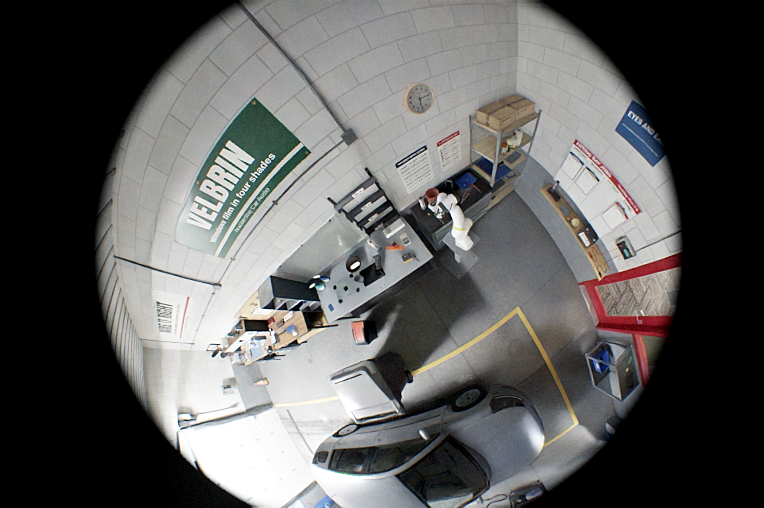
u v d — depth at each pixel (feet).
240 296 6.085
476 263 8.558
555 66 1.539
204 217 2.824
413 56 2.307
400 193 6.482
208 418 3.873
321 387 9.285
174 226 2.227
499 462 2.201
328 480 2.644
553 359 5.001
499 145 4.341
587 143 2.429
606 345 3.207
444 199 4.626
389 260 7.316
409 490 1.905
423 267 8.913
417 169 5.788
